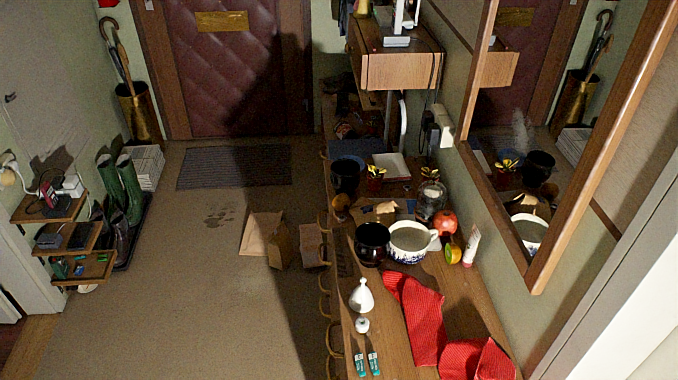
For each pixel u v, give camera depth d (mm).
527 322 877
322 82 2683
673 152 495
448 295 1061
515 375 899
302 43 2601
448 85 1289
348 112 2407
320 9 2497
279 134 3011
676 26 481
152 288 2026
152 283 2048
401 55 1277
